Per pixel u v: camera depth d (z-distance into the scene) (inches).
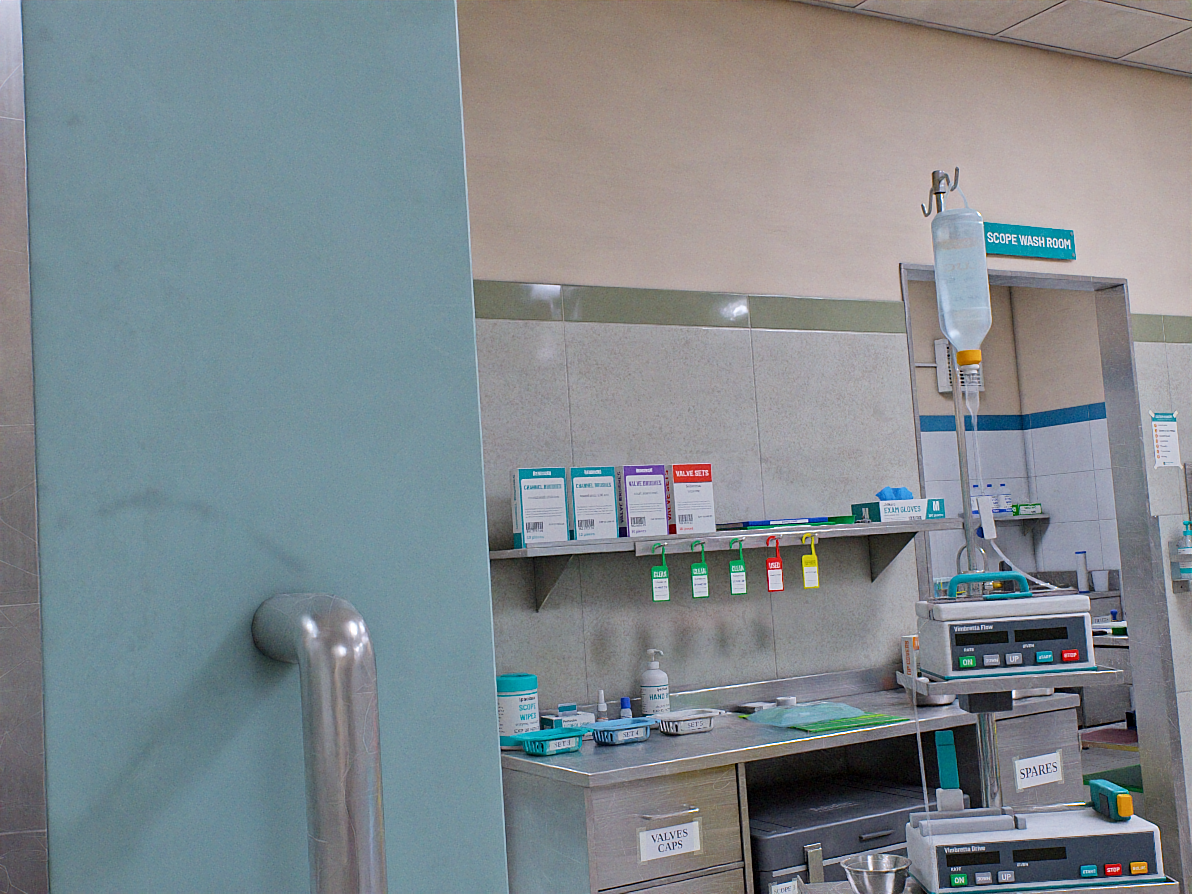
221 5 17.35
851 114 159.06
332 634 14.91
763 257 150.10
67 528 15.75
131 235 16.47
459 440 18.40
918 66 165.52
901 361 158.61
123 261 16.39
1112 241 180.50
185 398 16.59
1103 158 181.37
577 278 137.57
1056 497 325.23
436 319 18.42
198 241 16.88
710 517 134.81
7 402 15.49
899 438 157.17
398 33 18.59
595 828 108.80
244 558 16.75
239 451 16.86
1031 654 65.16
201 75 17.12
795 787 139.20
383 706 17.46
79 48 16.39
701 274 145.53
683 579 139.94
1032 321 331.13
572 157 138.81
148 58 16.81
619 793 110.25
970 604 65.44
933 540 314.82
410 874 17.40
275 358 17.22
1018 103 173.99
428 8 18.86
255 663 16.68
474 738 18.05
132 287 16.41
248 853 16.40
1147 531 177.63
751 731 125.43
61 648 15.58
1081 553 308.79
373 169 18.18
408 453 18.00
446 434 18.31
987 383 329.58
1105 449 312.62
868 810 125.11
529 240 135.20
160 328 16.53
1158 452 180.22
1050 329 326.33
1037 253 171.80
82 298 16.10
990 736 71.08
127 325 16.34
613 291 139.33
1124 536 180.78
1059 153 176.98
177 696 16.17
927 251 162.97
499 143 134.64
